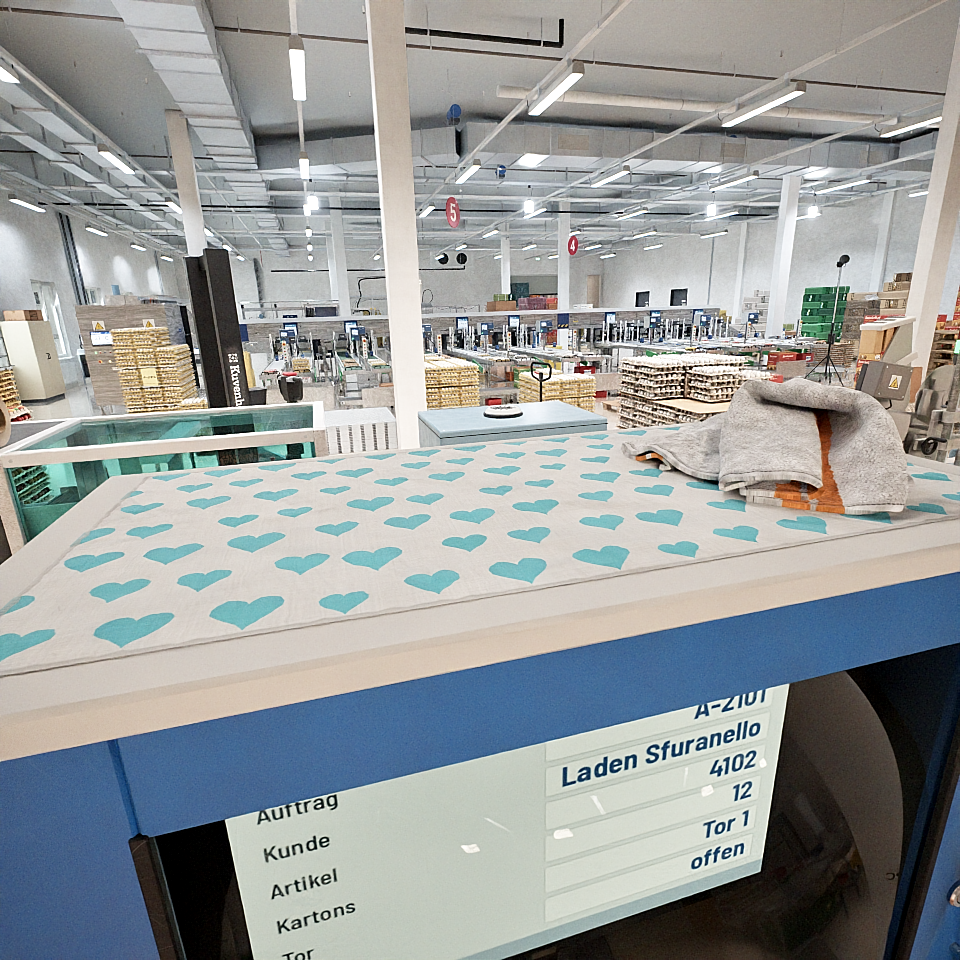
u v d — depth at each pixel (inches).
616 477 18.76
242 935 16.53
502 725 11.25
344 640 9.93
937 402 108.85
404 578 12.10
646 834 20.16
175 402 369.69
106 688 8.83
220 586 11.99
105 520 16.17
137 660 9.53
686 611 11.24
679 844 20.81
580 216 828.75
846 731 23.47
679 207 866.73
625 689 11.89
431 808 17.15
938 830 16.74
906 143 541.61
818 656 13.26
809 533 13.79
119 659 9.57
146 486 19.35
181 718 8.95
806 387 17.97
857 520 14.51
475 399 329.27
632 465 20.11
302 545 14.00
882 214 742.51
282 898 16.54
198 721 9.10
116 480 20.32
